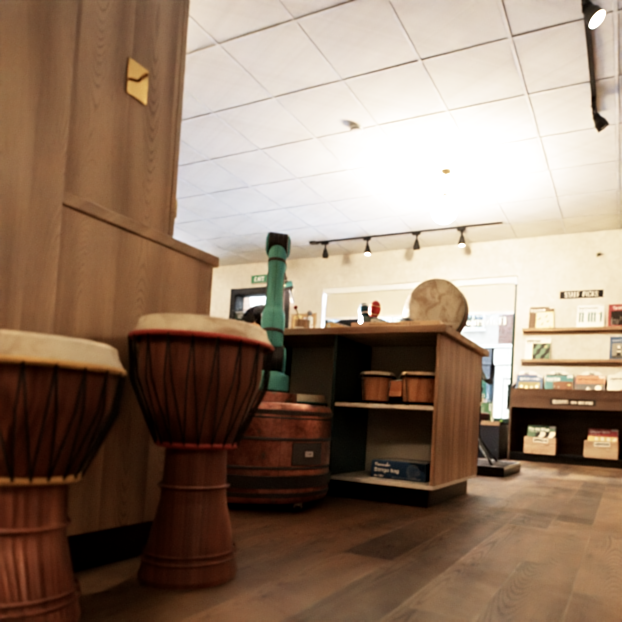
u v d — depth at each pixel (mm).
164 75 1386
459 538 1808
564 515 2420
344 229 6960
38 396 822
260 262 8681
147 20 1332
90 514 1238
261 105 4261
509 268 6961
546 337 6716
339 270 8055
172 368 1122
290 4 3197
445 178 5177
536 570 1455
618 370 6343
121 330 1296
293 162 5195
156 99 1365
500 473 4069
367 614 1057
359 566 1397
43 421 820
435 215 5123
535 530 2025
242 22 3367
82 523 1221
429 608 1111
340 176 5438
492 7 3134
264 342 1216
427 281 2999
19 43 1036
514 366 6866
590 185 5331
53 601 875
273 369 2346
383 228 6845
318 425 2182
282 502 2068
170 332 1099
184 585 1140
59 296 1152
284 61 3715
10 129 1027
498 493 3084
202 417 1145
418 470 2496
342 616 1039
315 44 3529
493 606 1145
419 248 6854
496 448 6221
